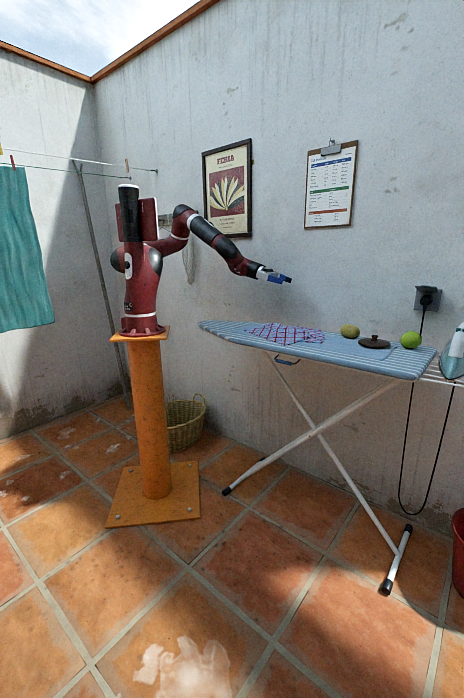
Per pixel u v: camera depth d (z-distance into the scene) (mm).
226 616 1137
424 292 1254
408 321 1341
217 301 2009
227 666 1000
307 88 1380
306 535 1459
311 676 975
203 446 2137
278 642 1061
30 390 2334
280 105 1472
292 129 1462
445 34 1067
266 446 2031
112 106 2210
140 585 1248
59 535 1474
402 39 1141
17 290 1858
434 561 1329
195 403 2307
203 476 1850
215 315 2048
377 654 1025
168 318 2362
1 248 1762
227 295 1944
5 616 1146
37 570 1312
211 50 1630
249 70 1527
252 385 1986
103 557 1365
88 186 2390
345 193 1373
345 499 1667
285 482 1795
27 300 1908
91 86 2284
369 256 1379
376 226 1335
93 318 2603
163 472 1641
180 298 2225
